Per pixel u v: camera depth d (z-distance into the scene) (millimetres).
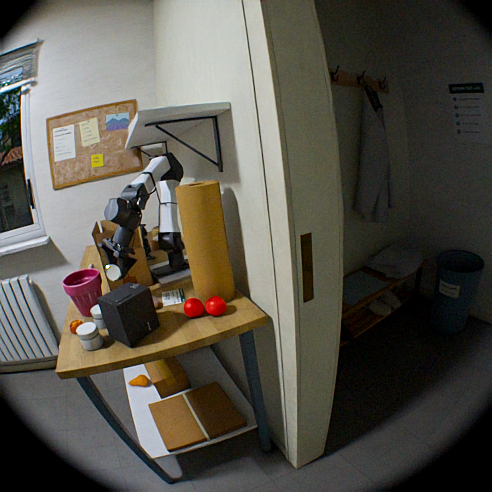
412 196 1984
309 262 582
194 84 904
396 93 1769
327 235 594
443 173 1668
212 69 738
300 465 829
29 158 1316
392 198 1626
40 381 1299
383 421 986
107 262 872
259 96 525
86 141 1447
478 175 1391
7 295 1214
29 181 1344
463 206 1558
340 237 614
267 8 438
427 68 1503
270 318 747
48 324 1430
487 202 1360
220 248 774
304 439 763
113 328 616
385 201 1584
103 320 682
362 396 1204
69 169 1427
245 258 813
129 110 1537
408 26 1476
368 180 1568
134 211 811
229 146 745
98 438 954
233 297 833
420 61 1532
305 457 820
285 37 468
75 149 1423
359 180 1599
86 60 1326
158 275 1000
